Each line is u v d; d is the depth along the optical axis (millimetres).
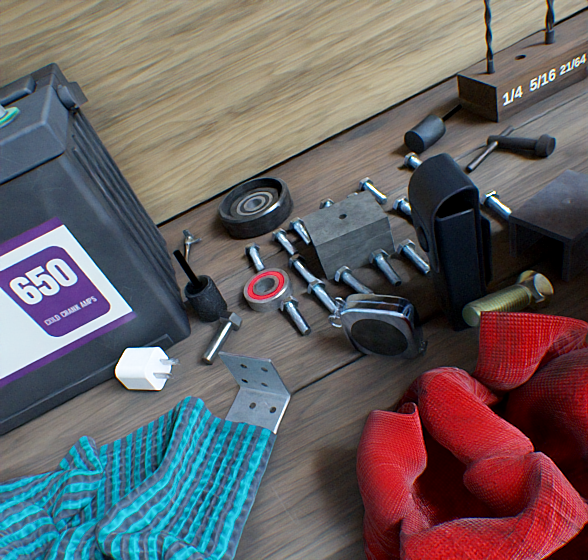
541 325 224
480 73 475
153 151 498
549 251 336
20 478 323
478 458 203
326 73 513
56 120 297
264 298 384
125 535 249
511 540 174
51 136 276
